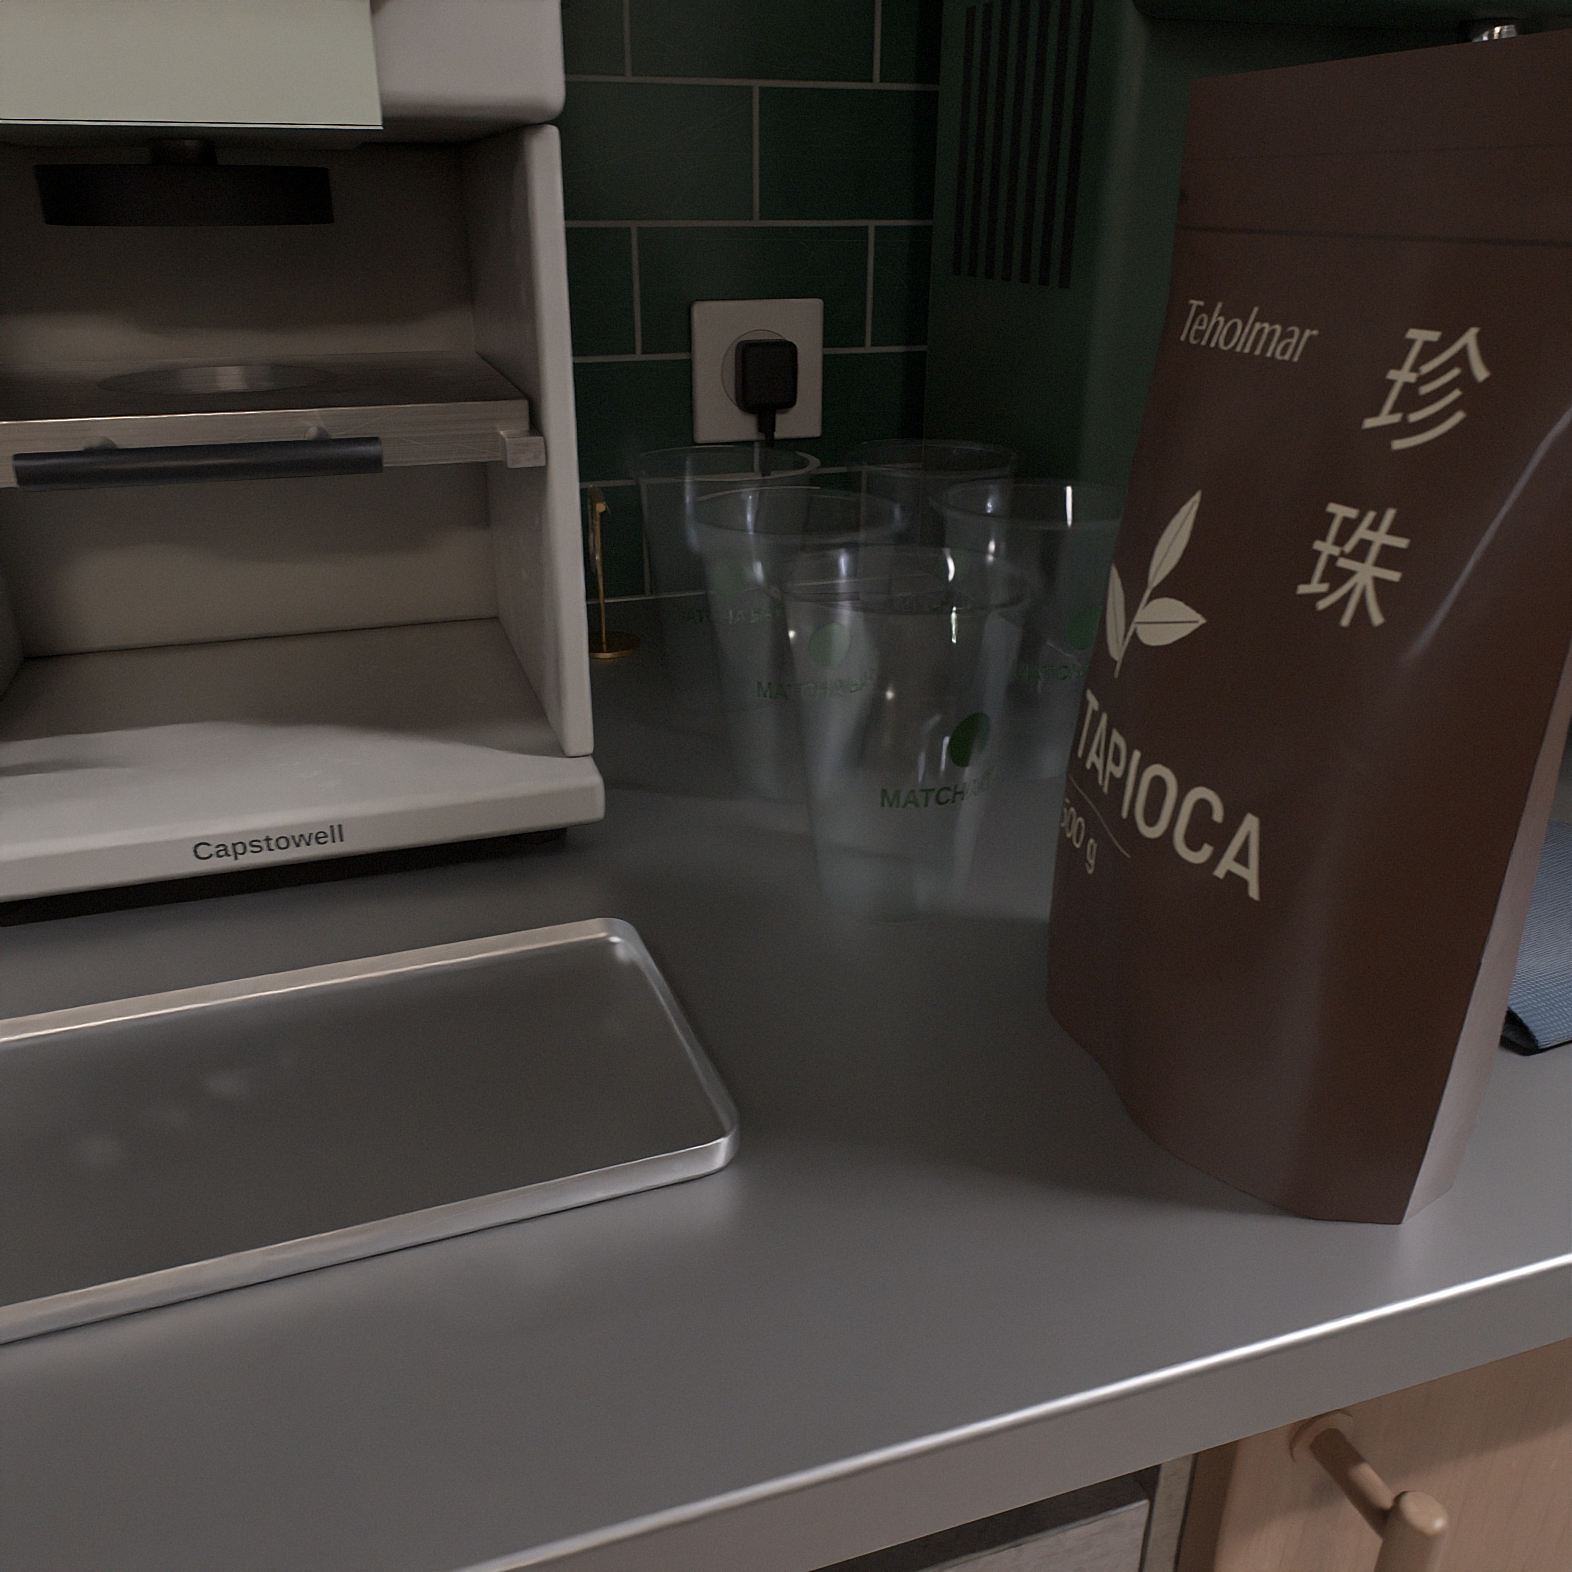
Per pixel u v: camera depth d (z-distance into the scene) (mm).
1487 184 280
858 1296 322
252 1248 319
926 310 864
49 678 626
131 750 546
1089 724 408
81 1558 259
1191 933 351
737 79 775
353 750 546
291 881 515
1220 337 357
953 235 749
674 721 672
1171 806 354
